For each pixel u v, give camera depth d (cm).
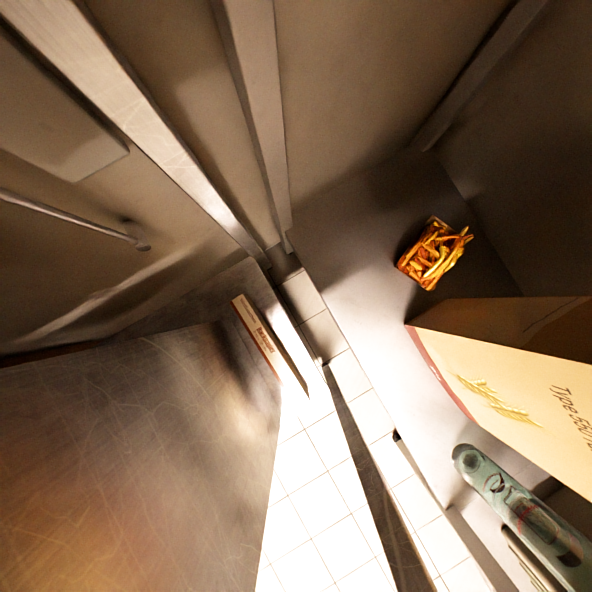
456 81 37.1
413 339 41.7
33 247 22.9
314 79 22.6
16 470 10.3
